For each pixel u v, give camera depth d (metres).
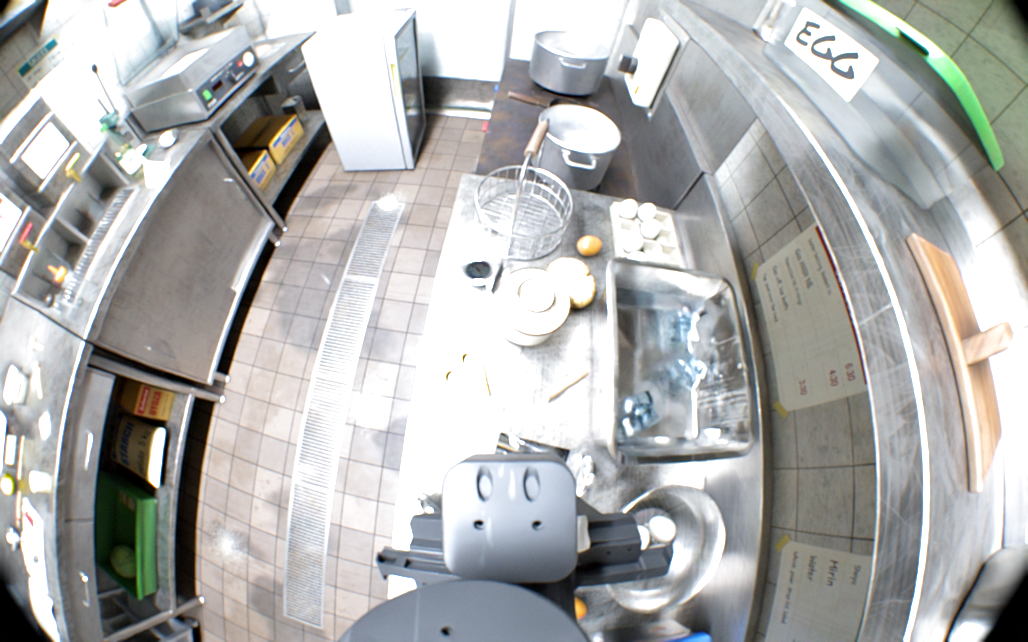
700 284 0.524
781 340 0.415
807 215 0.374
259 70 0.981
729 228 0.569
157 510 0.641
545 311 0.488
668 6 0.295
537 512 0.092
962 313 0.081
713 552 0.369
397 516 0.424
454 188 1.757
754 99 0.177
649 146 0.941
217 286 1.042
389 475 1.104
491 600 0.057
